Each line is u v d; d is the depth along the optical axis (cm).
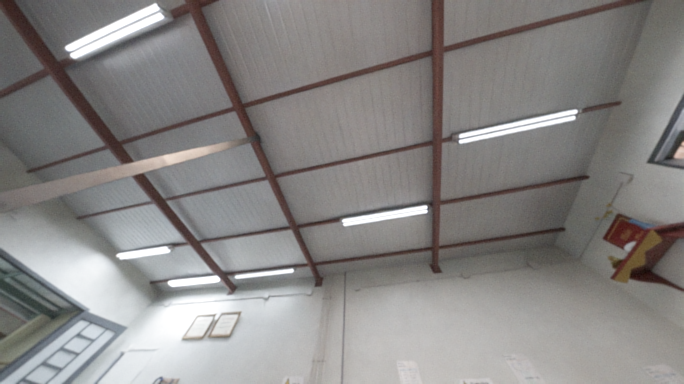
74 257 221.5
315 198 201.2
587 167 171.3
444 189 189.0
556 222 203.8
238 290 274.7
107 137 166.8
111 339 216.9
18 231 185.7
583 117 150.3
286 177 190.3
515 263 211.0
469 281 205.2
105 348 209.2
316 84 144.6
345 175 186.2
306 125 164.1
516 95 145.1
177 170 192.5
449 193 191.0
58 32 137.3
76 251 224.3
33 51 132.0
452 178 182.6
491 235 216.6
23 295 275.6
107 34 131.3
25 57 146.2
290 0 124.1
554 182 176.4
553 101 145.8
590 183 171.9
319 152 175.7
